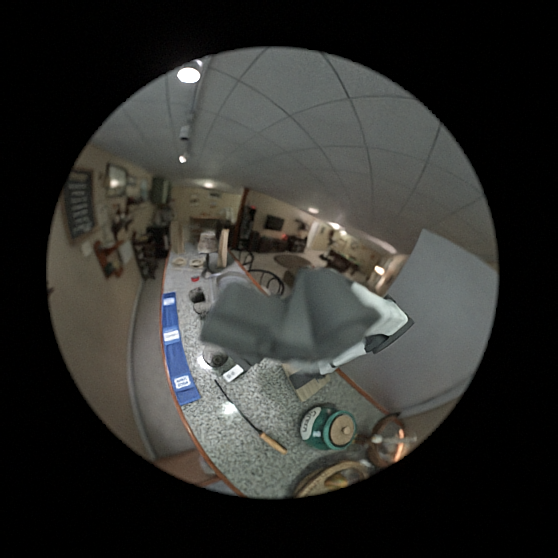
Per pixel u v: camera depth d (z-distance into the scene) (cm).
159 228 173.0
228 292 7.9
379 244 308.8
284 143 51.2
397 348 36.4
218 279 68.2
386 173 33.6
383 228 136.5
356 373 56.3
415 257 36.5
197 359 31.1
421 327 26.4
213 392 23.1
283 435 14.0
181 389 18.5
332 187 104.6
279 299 11.2
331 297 7.6
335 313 6.5
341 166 55.8
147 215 149.1
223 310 6.5
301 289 10.3
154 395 34.4
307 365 6.8
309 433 11.7
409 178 22.5
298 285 10.6
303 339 7.2
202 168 127.7
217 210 533.6
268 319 8.1
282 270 354.3
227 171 144.6
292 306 9.1
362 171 47.6
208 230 506.9
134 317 83.5
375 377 40.7
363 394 26.3
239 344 7.8
